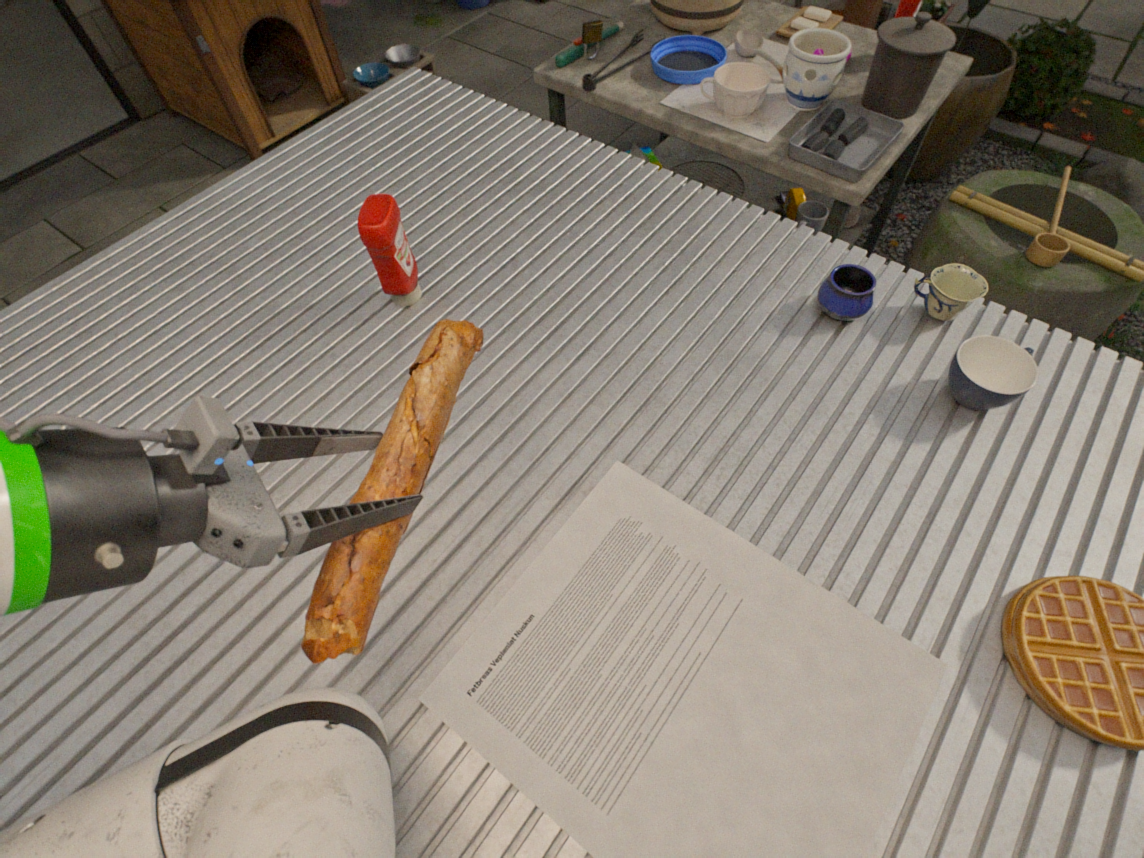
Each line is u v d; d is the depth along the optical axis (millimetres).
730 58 1520
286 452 506
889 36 1265
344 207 1138
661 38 1590
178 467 399
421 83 1369
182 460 383
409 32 3075
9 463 318
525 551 761
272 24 2632
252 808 363
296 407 891
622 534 770
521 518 786
